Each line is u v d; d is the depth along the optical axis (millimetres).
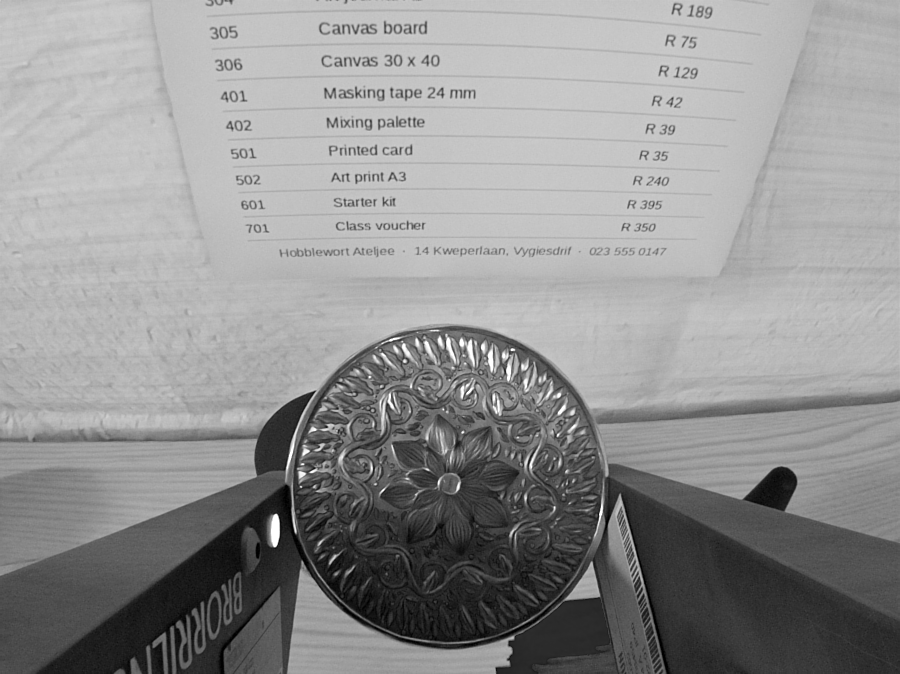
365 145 203
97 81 184
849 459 283
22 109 187
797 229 245
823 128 212
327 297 255
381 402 104
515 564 100
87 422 302
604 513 102
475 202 221
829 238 250
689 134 206
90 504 262
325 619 229
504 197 220
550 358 288
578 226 231
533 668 215
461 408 105
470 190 218
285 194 214
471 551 101
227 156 201
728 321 279
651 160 212
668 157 212
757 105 199
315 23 173
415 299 259
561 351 285
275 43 176
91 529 252
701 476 278
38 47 173
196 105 188
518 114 198
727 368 304
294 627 226
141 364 272
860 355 305
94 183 210
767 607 52
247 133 196
